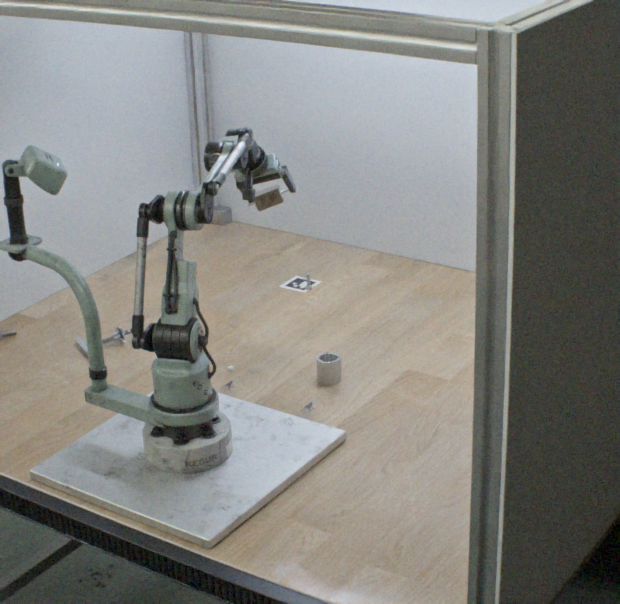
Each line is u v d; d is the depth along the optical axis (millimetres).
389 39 1389
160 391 2034
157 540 1922
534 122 1373
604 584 3024
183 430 2053
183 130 3019
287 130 2927
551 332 1539
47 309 2697
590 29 1457
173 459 2044
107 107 2784
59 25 2606
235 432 2167
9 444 2190
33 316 2668
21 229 2150
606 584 3023
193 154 3062
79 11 1626
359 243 2931
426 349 2457
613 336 1739
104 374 2119
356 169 2859
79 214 2784
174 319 2005
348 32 1419
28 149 2132
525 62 1325
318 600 1774
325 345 2491
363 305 2650
